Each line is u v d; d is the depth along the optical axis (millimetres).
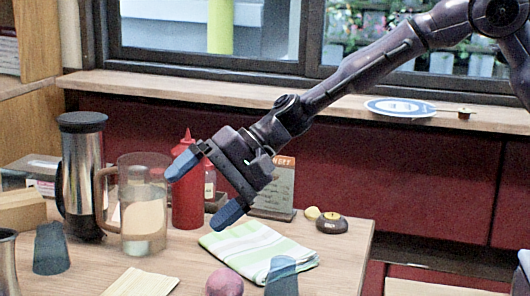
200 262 1303
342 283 1245
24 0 1879
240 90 1889
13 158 1909
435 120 1683
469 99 1835
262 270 1223
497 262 1914
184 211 1430
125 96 2065
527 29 794
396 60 820
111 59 2110
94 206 1330
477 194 1830
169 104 2011
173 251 1345
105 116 1320
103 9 2061
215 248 1331
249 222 1451
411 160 1849
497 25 778
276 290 1209
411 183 1870
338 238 1437
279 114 859
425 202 1876
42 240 1376
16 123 1903
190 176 1404
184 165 828
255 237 1391
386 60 820
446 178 1839
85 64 2053
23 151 1952
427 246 1955
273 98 1806
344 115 1742
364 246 1404
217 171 2022
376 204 1918
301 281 1245
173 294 1182
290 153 1939
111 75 2018
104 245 1362
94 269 1262
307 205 1977
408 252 1977
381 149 1862
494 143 1775
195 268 1278
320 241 1419
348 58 849
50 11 2009
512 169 1784
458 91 1849
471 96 1831
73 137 1273
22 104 1921
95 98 2060
